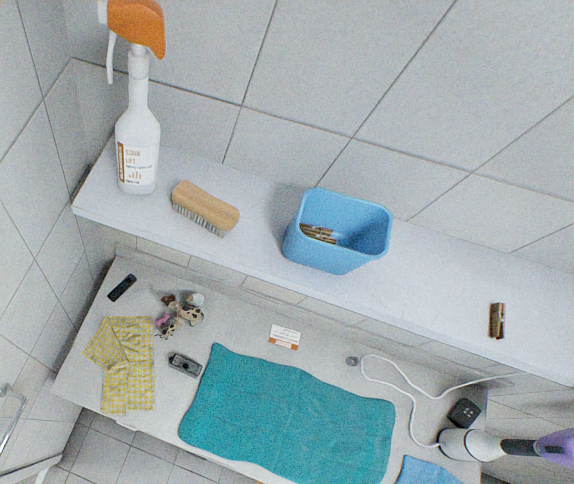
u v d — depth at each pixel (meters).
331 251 0.429
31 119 0.446
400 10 0.311
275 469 0.789
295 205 0.521
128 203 0.522
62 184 0.597
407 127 0.396
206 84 0.441
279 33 0.362
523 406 0.887
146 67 0.349
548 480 1.348
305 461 0.795
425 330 0.461
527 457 1.208
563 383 0.450
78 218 0.725
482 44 0.311
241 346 0.890
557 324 0.459
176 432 0.822
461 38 0.312
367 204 0.438
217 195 0.527
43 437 1.172
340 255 0.430
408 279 0.481
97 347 0.889
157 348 0.889
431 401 0.845
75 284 0.873
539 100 0.331
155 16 0.304
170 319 0.915
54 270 0.709
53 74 0.454
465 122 0.370
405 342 0.825
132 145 0.432
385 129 0.408
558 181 0.387
